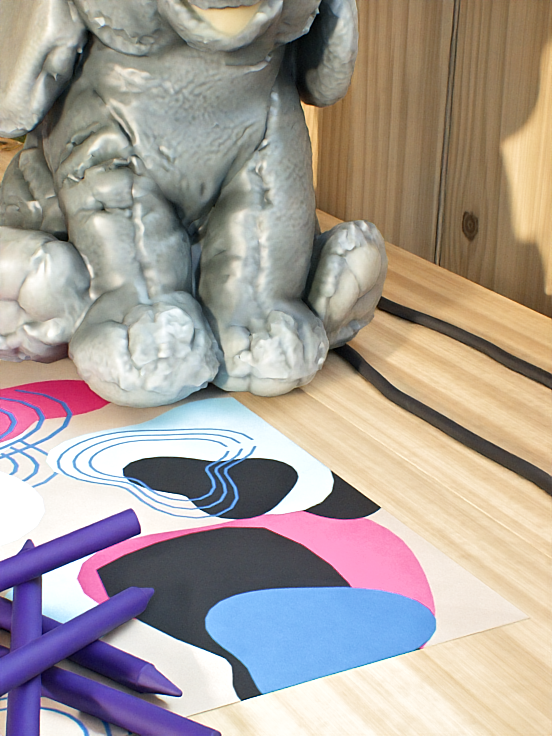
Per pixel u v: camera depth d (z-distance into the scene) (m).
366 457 0.548
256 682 0.408
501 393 0.612
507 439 0.568
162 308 0.568
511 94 0.825
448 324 0.673
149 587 0.454
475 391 0.613
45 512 0.498
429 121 0.873
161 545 0.479
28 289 0.567
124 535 0.428
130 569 0.464
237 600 0.448
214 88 0.573
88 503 0.505
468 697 0.405
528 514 0.509
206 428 0.567
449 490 0.524
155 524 0.492
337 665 0.417
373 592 0.455
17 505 0.502
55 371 0.618
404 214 0.886
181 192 0.584
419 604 0.449
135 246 0.574
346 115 0.851
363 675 0.413
